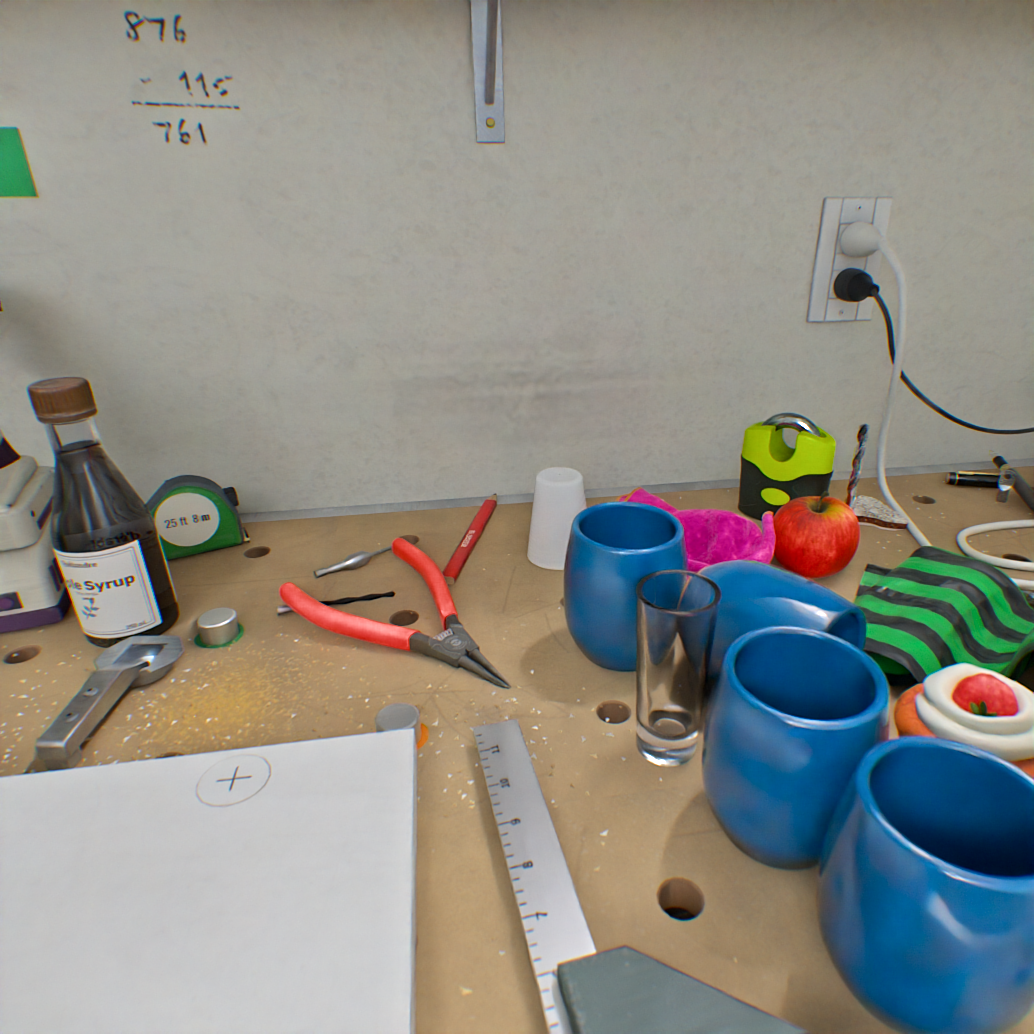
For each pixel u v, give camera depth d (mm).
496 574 590
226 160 576
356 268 627
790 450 673
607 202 640
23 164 553
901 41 625
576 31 580
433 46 568
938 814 302
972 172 685
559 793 381
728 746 318
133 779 366
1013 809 276
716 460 770
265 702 447
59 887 310
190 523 600
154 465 669
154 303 611
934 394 782
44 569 510
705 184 648
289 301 629
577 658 487
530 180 621
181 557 613
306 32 550
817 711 369
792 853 319
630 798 378
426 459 713
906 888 238
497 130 597
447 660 479
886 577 553
